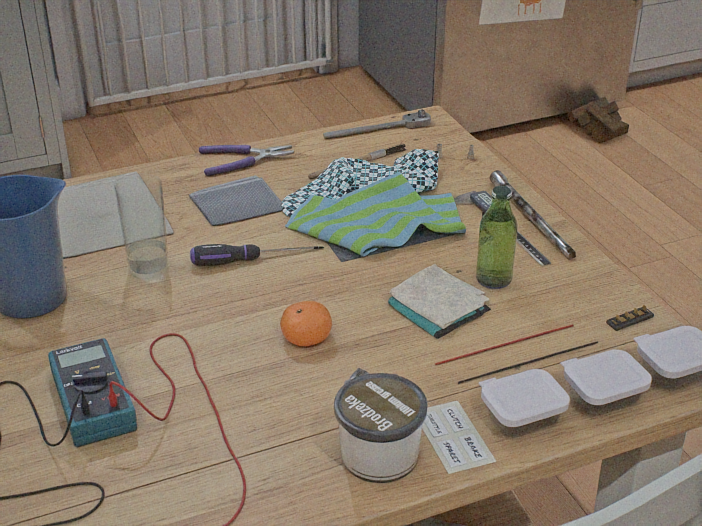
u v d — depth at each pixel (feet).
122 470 4.254
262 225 5.708
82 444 4.355
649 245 9.994
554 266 5.397
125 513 4.072
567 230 5.666
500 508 5.379
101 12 11.945
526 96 11.543
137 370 4.748
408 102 11.916
